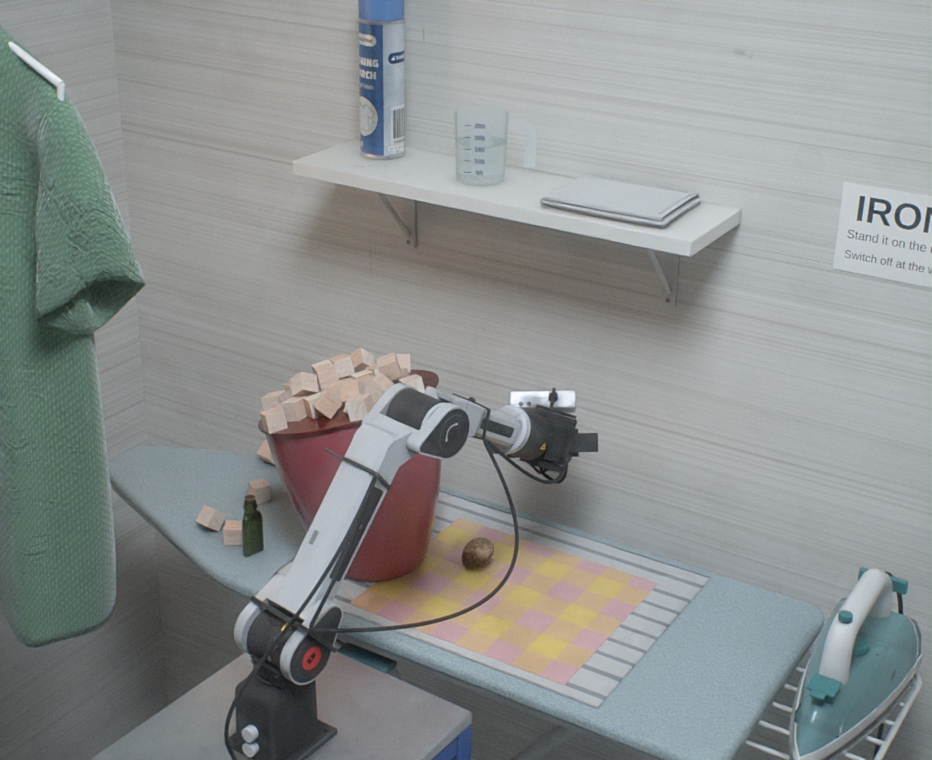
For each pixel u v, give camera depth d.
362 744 1.589
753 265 1.845
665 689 1.705
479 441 2.184
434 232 2.097
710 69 1.787
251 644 1.543
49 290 1.493
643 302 1.950
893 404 1.808
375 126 1.980
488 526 2.041
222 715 1.632
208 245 2.348
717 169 1.827
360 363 1.930
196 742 1.588
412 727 1.617
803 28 1.709
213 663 2.707
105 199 1.466
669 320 1.938
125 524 2.593
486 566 1.941
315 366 1.898
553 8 1.874
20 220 1.517
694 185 1.851
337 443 1.783
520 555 1.969
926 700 1.926
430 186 1.888
